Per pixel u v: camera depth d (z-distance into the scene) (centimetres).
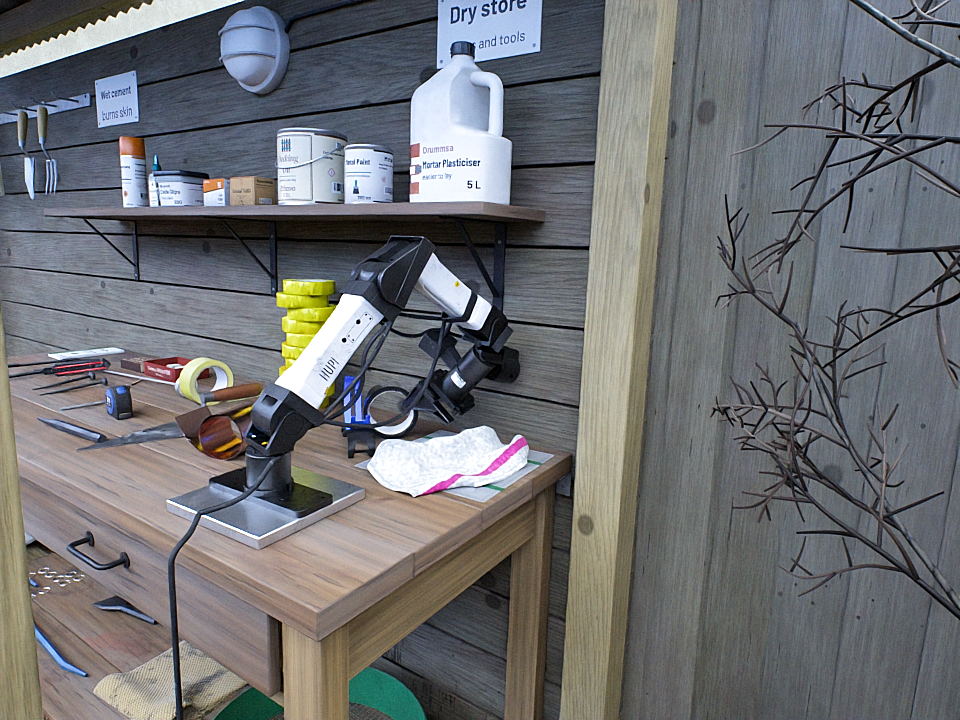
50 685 143.8
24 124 221.3
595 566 107.7
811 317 99.0
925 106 87.5
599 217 99.2
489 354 113.0
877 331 68.3
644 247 97.5
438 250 129.8
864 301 94.9
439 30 122.4
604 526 105.7
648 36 91.4
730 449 108.8
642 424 108.3
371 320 93.5
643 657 124.0
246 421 107.2
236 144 163.3
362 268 96.2
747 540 109.3
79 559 99.8
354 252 143.8
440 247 129.4
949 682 94.8
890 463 95.5
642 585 122.1
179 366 172.2
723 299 106.6
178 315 189.6
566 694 114.5
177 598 83.0
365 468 104.7
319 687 70.1
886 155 91.1
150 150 186.9
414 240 99.6
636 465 108.3
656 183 98.6
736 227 78.6
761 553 108.4
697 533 114.4
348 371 149.9
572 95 108.7
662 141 98.6
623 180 96.2
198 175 156.0
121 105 192.3
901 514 95.6
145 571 87.3
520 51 113.0
